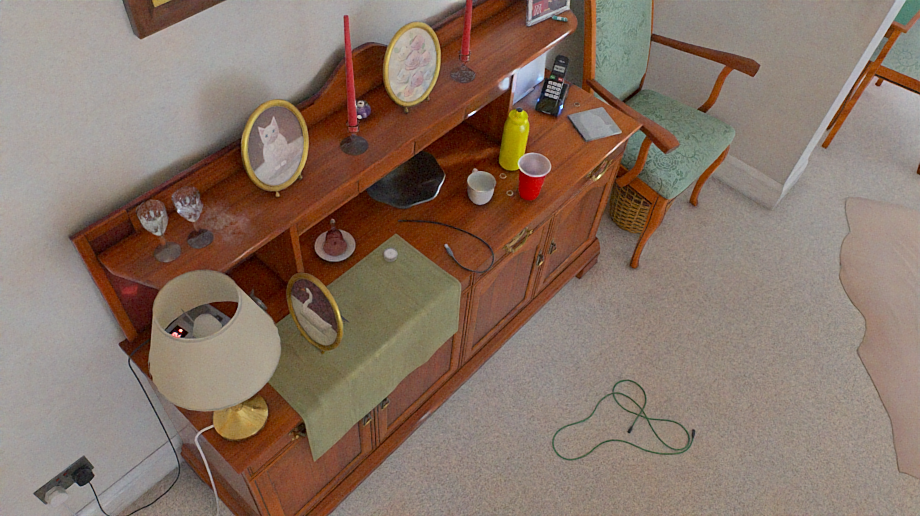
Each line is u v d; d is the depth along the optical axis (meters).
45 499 1.926
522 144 2.122
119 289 1.628
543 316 2.795
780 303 2.911
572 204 2.375
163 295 1.323
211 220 1.593
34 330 1.576
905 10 3.040
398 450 2.419
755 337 2.800
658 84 3.283
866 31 2.545
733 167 3.241
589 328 2.774
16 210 1.373
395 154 1.780
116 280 1.605
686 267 2.995
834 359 2.761
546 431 2.497
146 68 1.412
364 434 2.111
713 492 2.401
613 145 2.307
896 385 2.703
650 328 2.793
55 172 1.390
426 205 2.093
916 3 3.081
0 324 1.497
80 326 1.675
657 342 2.755
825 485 2.442
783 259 3.057
